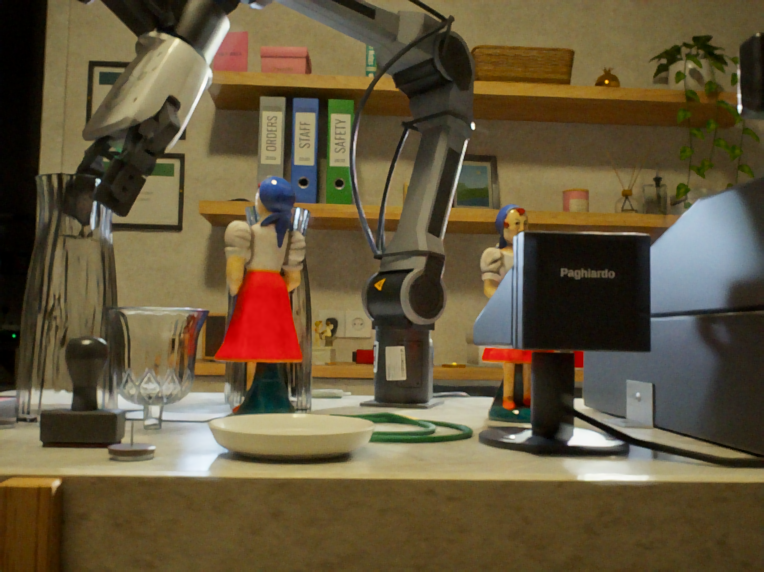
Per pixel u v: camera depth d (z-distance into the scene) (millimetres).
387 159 2485
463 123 909
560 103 2324
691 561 424
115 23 2459
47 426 496
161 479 409
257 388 605
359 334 2434
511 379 729
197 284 2423
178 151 2446
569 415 557
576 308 496
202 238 2433
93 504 407
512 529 419
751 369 528
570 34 2548
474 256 2482
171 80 658
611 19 2560
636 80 2552
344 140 2222
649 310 499
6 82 5521
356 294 2451
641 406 709
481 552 417
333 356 2194
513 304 519
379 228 912
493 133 2511
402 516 416
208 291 2424
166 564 407
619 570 421
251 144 2461
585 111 2399
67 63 2438
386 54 889
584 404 875
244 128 2463
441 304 858
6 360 5172
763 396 512
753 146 2562
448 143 898
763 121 2570
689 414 618
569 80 2308
